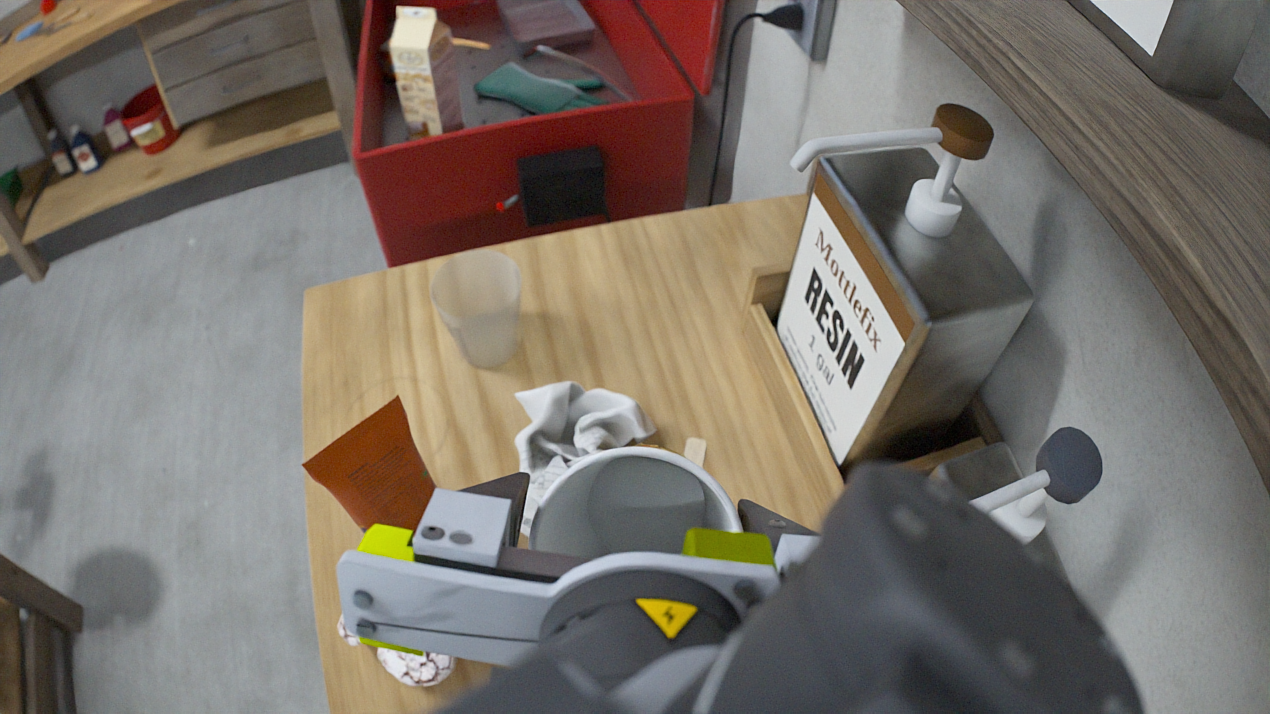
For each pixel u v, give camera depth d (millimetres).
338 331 703
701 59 940
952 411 530
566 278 745
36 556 1369
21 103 1819
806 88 800
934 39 530
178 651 1289
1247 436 129
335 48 1805
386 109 1240
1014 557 85
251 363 1772
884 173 485
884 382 473
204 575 1411
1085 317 438
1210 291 138
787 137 891
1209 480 323
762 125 959
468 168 978
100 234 2120
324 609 533
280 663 1307
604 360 685
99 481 1530
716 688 80
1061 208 439
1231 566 298
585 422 606
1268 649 251
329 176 2225
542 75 1294
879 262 447
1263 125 209
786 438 636
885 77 628
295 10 1663
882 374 474
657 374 676
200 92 1746
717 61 1058
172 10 1484
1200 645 322
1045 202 456
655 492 333
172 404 1687
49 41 1386
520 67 1314
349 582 170
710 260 762
